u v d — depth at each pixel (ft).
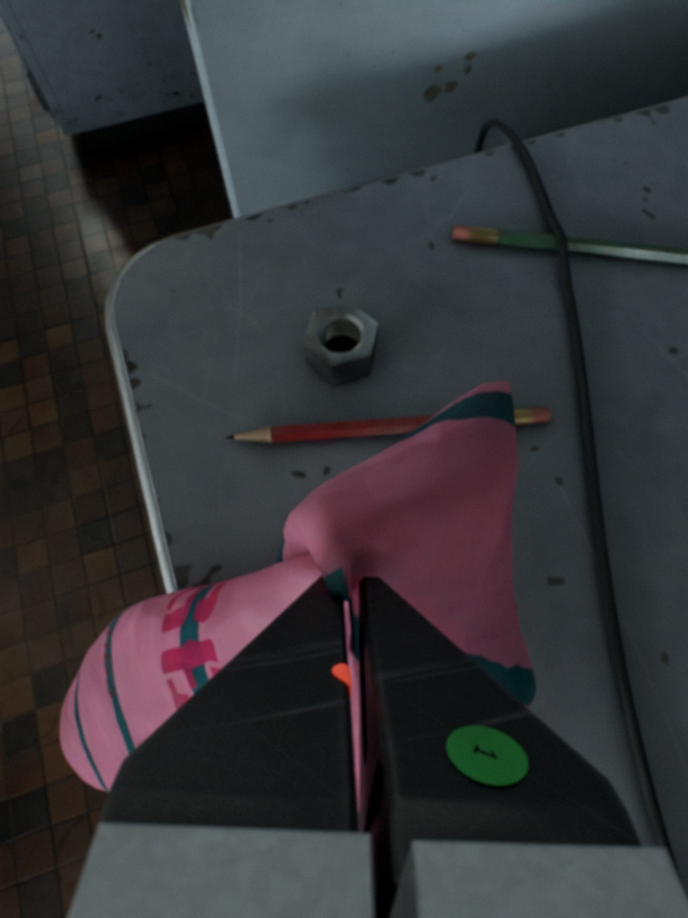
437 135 1.493
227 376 0.859
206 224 4.196
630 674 0.685
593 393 0.837
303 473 0.795
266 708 0.239
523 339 0.876
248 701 0.242
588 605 0.718
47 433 3.545
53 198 4.330
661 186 0.996
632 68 1.511
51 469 3.448
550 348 0.868
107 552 3.241
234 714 0.234
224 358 0.872
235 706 0.239
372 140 1.440
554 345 0.870
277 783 0.201
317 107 1.311
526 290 0.912
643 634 0.703
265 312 0.904
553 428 0.816
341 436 0.801
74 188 4.367
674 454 0.796
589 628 0.707
